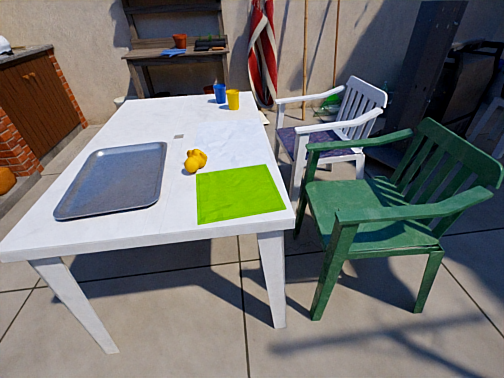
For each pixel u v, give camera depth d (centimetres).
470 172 84.3
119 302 126.0
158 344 110.1
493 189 186.2
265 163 92.8
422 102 180.2
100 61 268.9
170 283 133.5
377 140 114.7
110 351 106.6
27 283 136.3
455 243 148.2
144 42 256.4
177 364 103.8
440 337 108.6
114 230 68.2
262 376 99.6
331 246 89.3
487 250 143.5
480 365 100.2
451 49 171.6
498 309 117.2
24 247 64.5
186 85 295.0
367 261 140.3
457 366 100.1
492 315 115.2
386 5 270.9
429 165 101.5
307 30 275.9
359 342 108.1
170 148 104.5
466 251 143.5
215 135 112.8
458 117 201.7
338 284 129.9
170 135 114.4
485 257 139.9
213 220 69.9
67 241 65.6
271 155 97.3
